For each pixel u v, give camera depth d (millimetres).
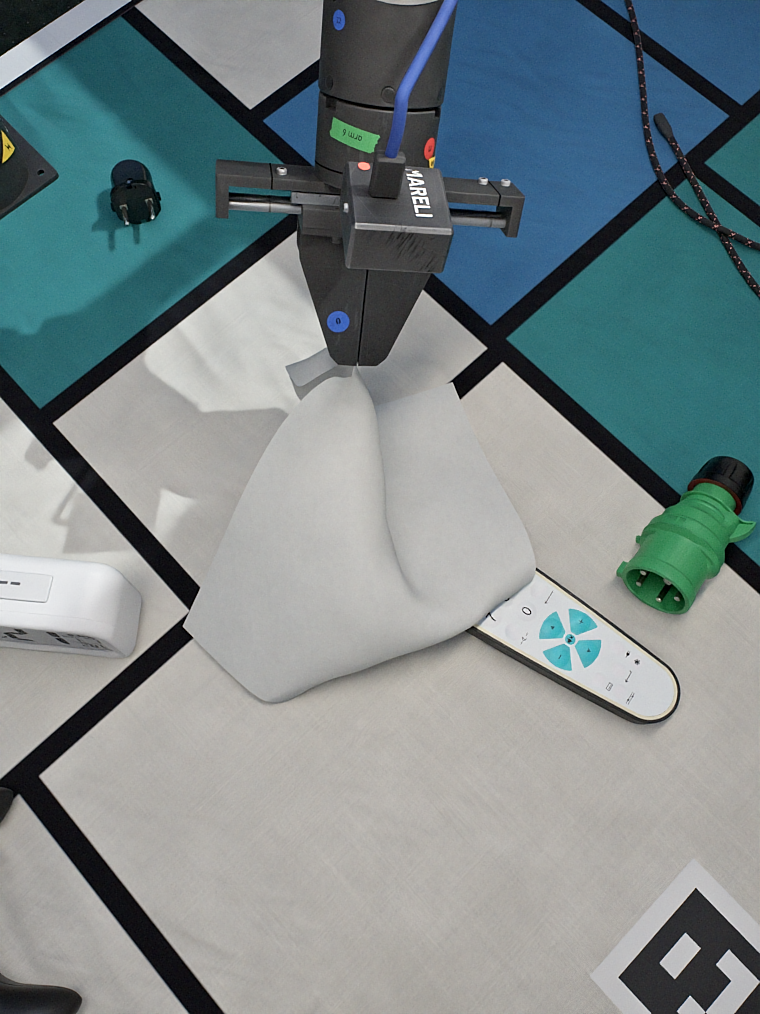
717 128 653
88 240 624
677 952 479
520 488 564
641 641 533
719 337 598
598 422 578
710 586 543
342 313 432
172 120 657
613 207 631
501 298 608
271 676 503
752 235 623
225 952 480
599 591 542
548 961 478
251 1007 471
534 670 523
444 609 488
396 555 485
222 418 580
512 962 478
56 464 570
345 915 485
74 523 558
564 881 490
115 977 476
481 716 519
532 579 518
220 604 510
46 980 476
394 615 472
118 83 668
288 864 494
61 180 641
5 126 651
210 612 516
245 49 678
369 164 350
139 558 550
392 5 338
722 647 531
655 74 669
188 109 660
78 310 606
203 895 489
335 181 384
